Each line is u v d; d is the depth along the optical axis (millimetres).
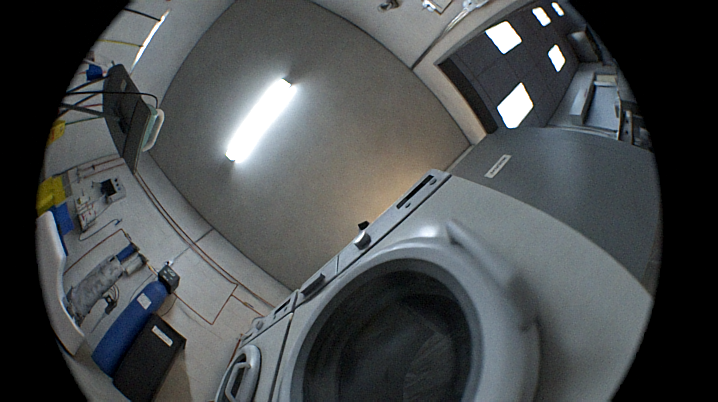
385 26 1043
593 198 275
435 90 1576
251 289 2278
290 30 1264
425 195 450
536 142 759
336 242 2500
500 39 1213
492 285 137
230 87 1556
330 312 377
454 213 323
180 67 1197
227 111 1701
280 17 1131
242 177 2096
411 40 1047
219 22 953
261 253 2583
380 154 2016
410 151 1992
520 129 1030
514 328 92
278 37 1300
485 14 296
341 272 540
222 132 1817
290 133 1896
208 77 1421
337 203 2269
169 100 1429
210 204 2236
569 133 490
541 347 75
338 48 1438
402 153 2006
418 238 296
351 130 1899
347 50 1452
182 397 597
